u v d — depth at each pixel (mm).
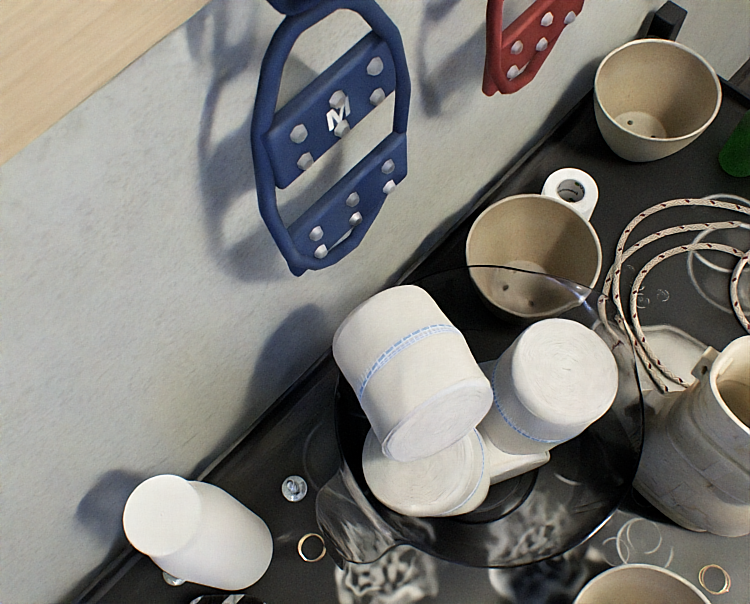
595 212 680
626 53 668
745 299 644
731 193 682
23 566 491
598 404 473
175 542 406
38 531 475
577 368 482
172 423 521
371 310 439
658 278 654
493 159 669
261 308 509
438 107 514
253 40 329
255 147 307
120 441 480
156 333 427
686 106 681
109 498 523
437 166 581
